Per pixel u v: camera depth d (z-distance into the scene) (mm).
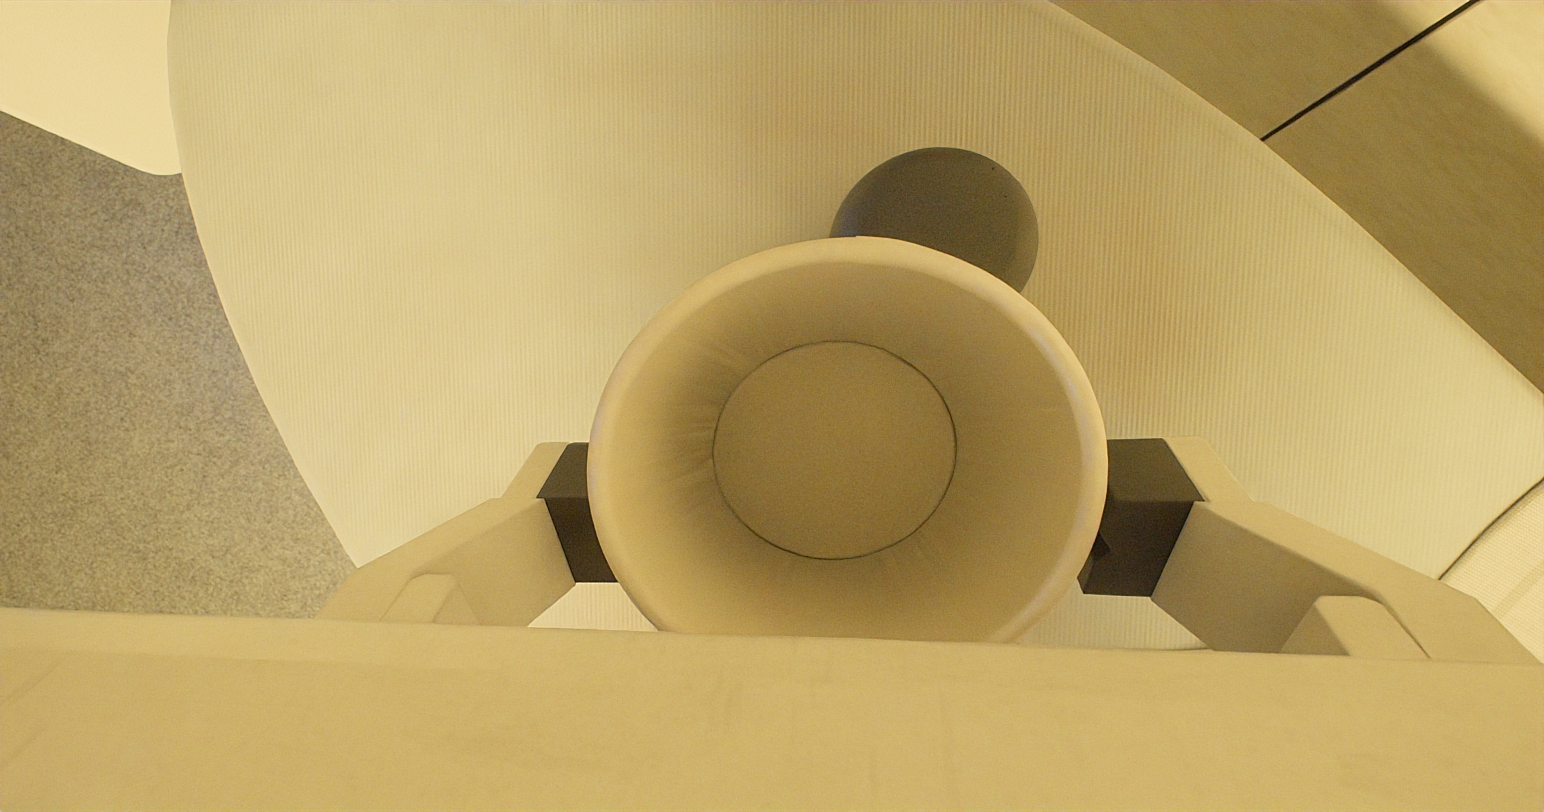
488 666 58
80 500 1283
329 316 282
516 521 90
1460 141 340
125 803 51
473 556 87
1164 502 81
